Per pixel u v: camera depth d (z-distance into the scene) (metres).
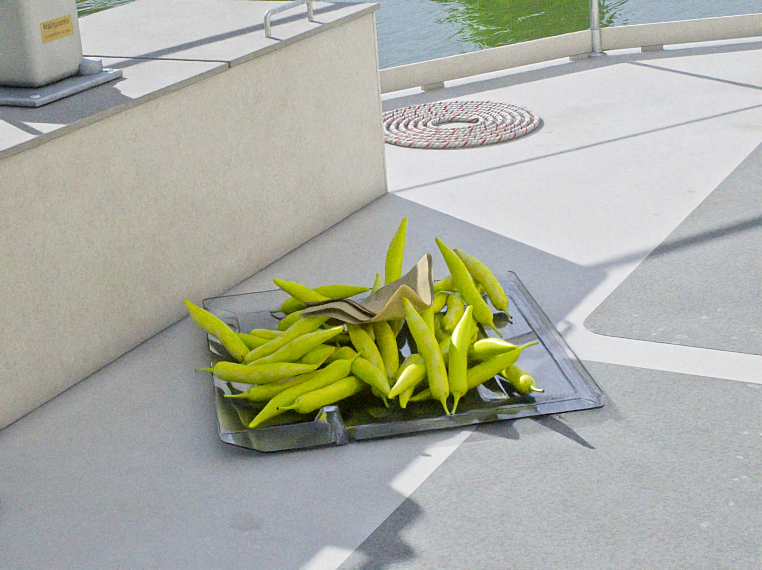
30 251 1.941
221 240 2.333
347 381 1.902
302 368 1.877
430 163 2.984
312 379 1.895
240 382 1.929
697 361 1.976
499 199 2.721
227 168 2.327
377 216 2.677
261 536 1.620
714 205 2.595
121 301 2.123
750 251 2.361
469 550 1.560
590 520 1.600
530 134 3.141
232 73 2.312
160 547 1.613
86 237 2.039
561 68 3.724
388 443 1.812
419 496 1.678
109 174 2.069
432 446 1.795
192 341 2.172
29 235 1.936
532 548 1.554
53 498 1.739
